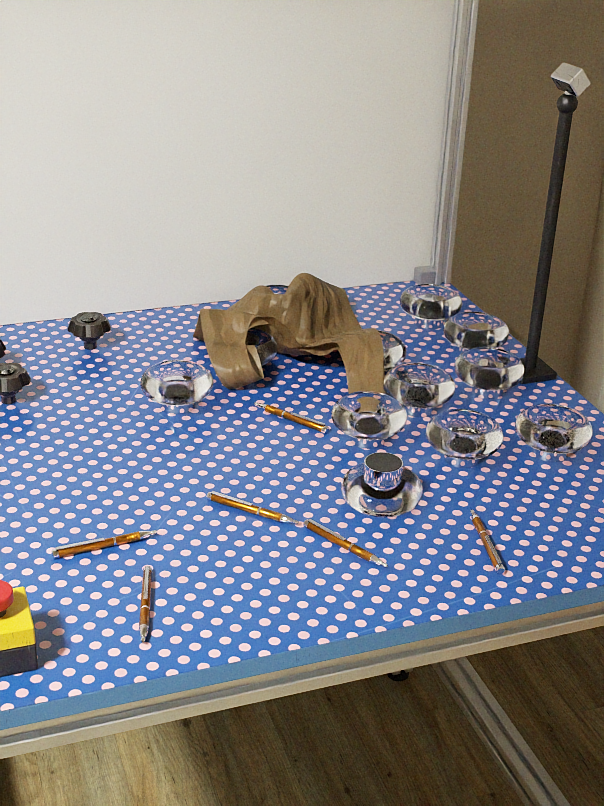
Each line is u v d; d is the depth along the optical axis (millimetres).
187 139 1808
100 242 1838
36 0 1641
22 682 1137
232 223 1899
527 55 2600
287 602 1260
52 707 1121
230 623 1226
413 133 1934
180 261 1899
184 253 1895
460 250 2780
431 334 1871
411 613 1250
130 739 2275
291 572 1307
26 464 1487
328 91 1850
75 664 1162
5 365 1611
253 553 1336
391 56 1859
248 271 1949
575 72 1532
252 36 1768
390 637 1231
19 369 1611
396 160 1946
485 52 2564
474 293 2849
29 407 1617
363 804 2152
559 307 2952
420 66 1883
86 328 1747
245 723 2323
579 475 1509
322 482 1473
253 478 1476
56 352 1769
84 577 1286
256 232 1921
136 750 2250
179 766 2218
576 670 2495
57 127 1733
